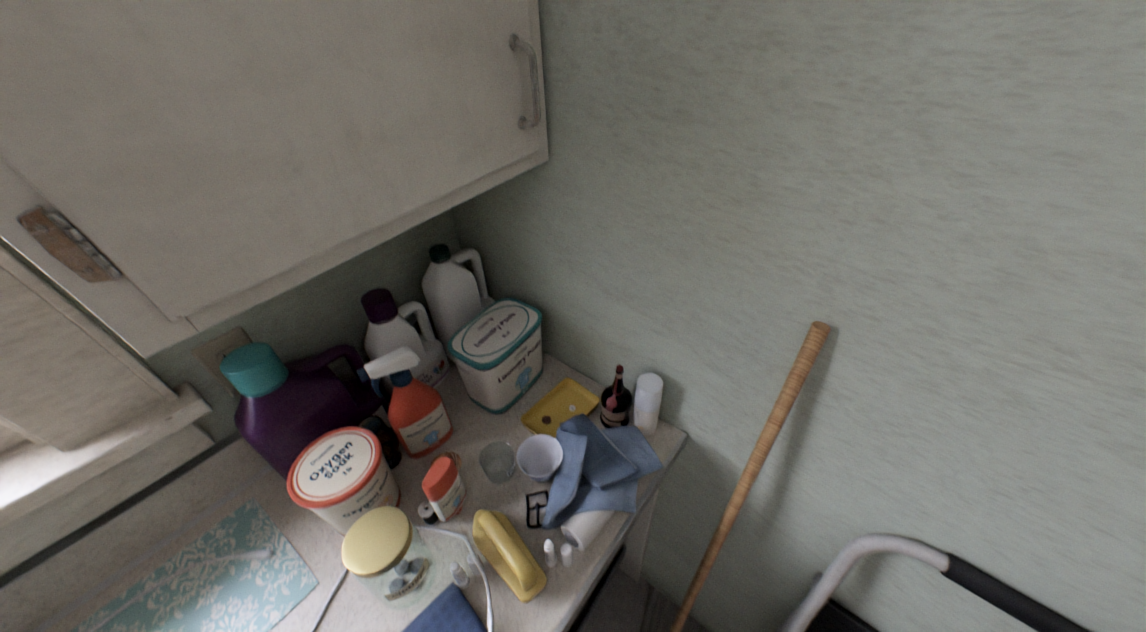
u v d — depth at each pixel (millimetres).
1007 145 371
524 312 895
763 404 700
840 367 578
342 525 669
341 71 389
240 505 763
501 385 846
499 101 545
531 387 956
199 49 315
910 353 511
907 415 557
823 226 493
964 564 618
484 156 561
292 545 712
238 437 749
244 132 351
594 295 812
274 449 683
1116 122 335
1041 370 445
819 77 420
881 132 414
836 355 572
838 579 732
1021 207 386
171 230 339
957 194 406
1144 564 495
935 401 525
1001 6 335
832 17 391
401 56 426
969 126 377
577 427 801
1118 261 373
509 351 813
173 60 307
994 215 399
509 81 546
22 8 260
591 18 525
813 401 635
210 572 685
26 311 509
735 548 999
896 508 650
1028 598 594
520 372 886
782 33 419
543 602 648
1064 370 434
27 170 281
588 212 705
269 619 637
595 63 554
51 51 271
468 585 665
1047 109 349
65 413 568
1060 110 345
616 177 633
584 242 750
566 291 858
